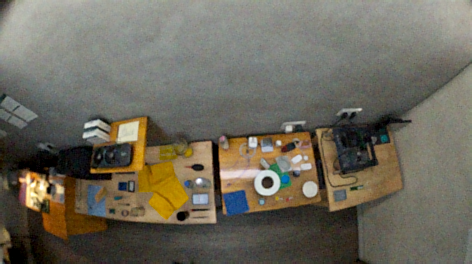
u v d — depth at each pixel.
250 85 0.645
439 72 0.435
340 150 0.985
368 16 0.304
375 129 1.029
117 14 0.261
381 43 0.391
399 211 1.018
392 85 0.626
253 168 1.137
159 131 0.980
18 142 0.658
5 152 0.733
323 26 0.371
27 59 0.203
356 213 1.683
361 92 0.710
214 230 1.694
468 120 0.363
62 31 0.218
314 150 1.851
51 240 1.492
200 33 0.386
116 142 0.735
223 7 0.318
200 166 1.110
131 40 0.352
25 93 0.314
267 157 1.157
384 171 1.045
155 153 1.192
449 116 0.523
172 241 1.651
